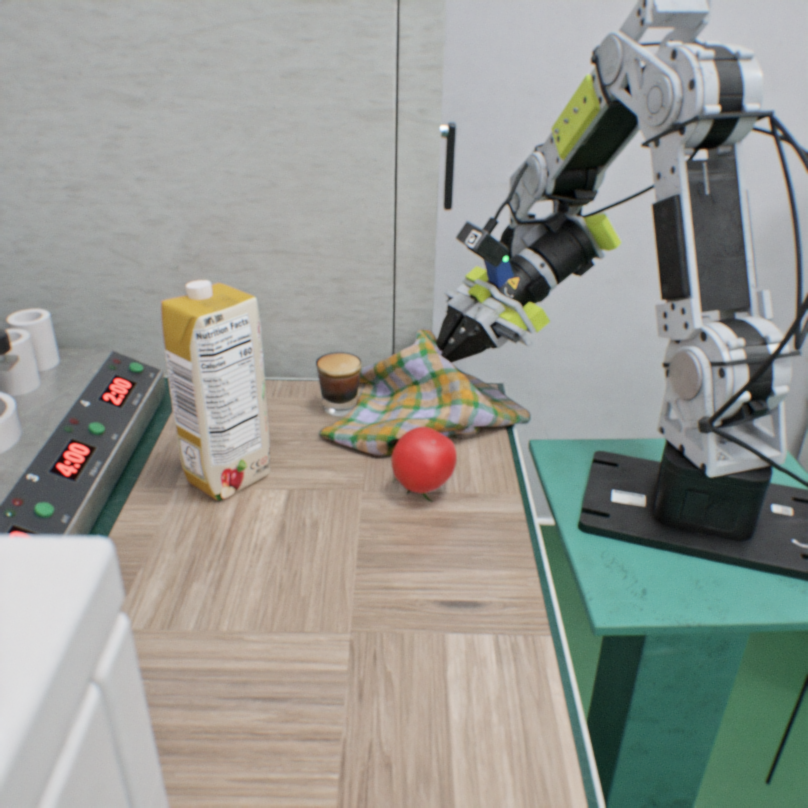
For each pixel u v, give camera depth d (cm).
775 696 149.9
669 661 76.4
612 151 83.7
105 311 98.2
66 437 75.4
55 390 82.0
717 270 66.8
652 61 65.8
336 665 58.5
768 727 143.8
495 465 81.5
